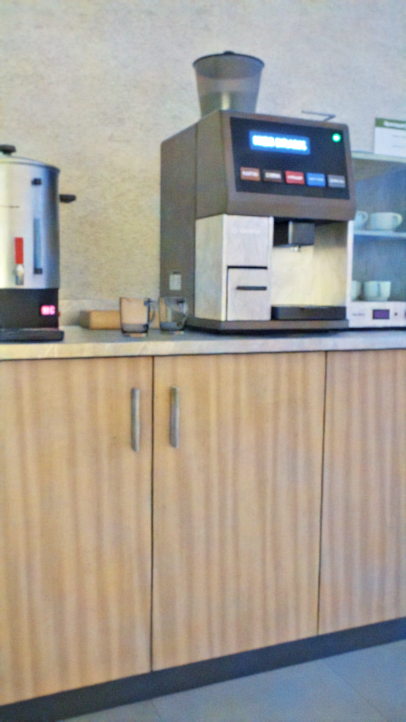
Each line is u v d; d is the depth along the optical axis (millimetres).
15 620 1488
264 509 1705
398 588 1901
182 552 1629
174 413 1553
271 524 1718
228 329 1714
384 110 2449
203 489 1633
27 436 1456
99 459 1524
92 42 2027
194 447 1612
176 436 1554
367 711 1679
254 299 1727
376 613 1880
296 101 2309
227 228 1689
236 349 1605
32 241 1612
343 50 2358
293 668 1861
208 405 1615
